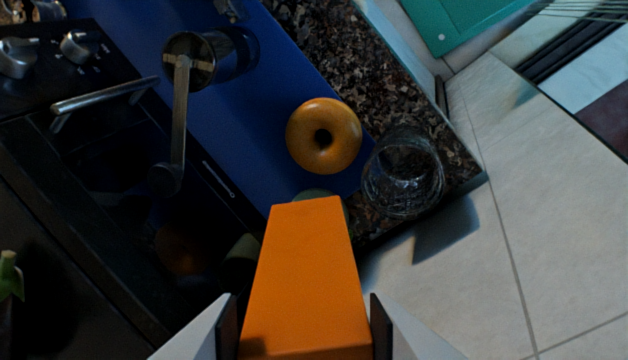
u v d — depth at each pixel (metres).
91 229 0.375
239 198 0.572
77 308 0.398
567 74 1.194
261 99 0.546
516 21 1.208
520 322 0.281
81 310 0.397
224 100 0.561
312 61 0.512
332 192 0.563
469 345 0.299
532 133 0.528
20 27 0.438
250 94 0.548
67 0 0.570
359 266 0.577
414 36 1.306
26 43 0.389
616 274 0.251
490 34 1.242
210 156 0.576
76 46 0.461
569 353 0.231
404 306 0.410
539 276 0.305
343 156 0.500
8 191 0.366
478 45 1.263
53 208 0.358
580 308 0.252
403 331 0.116
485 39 1.251
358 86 0.508
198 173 0.538
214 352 0.125
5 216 0.379
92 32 0.477
